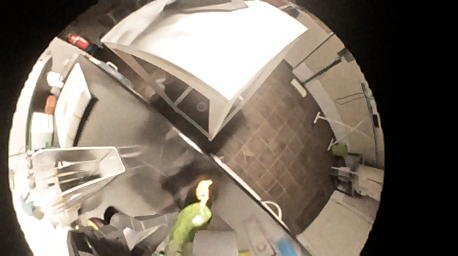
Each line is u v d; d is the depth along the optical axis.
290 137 0.870
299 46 0.353
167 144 0.116
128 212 0.140
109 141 0.127
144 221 0.077
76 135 0.140
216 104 0.138
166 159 0.119
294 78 0.741
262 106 0.873
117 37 0.097
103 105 0.121
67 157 0.062
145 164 0.123
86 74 0.119
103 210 0.152
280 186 0.953
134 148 0.122
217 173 0.114
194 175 0.117
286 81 0.773
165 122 0.113
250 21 0.068
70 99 0.128
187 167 0.117
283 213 0.986
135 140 0.121
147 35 0.094
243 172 0.988
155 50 0.099
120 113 0.119
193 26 0.085
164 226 0.097
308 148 0.846
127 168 0.128
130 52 0.133
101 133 0.127
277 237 0.115
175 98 0.969
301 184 0.911
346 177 0.485
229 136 0.959
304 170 0.886
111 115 0.121
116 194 0.138
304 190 0.912
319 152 0.820
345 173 0.559
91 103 0.124
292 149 0.884
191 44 0.093
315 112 0.759
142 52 0.109
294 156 0.889
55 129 0.164
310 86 0.653
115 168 0.128
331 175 0.808
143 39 0.096
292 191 0.938
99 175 0.135
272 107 0.857
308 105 0.767
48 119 0.139
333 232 0.457
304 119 0.809
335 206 0.661
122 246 0.052
